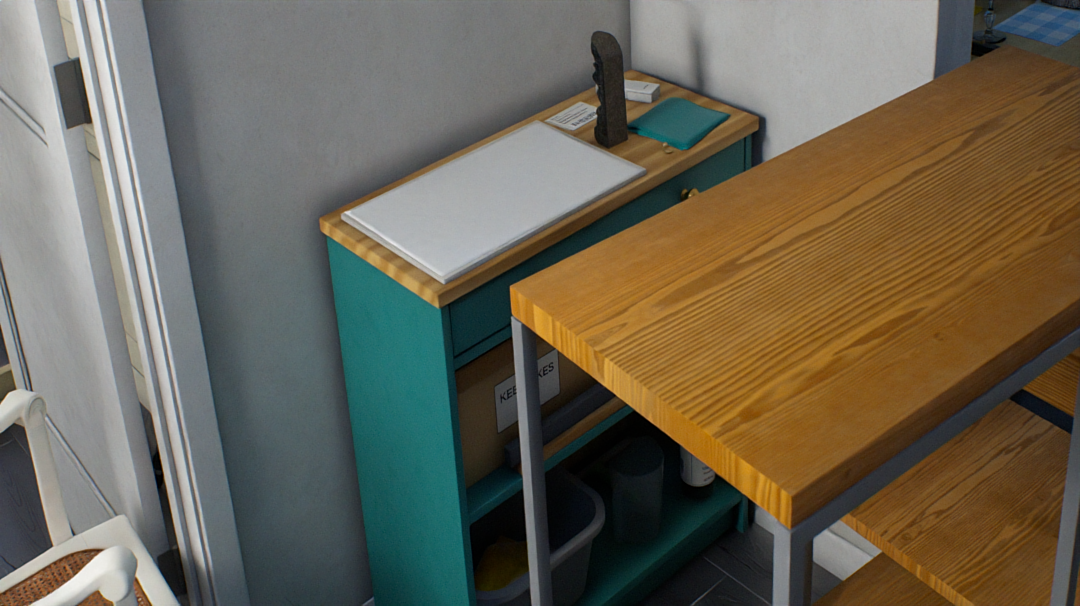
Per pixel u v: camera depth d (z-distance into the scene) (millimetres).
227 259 2165
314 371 2354
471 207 2210
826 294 1530
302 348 2321
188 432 2181
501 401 2258
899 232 1638
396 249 2108
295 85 2169
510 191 2249
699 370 1420
